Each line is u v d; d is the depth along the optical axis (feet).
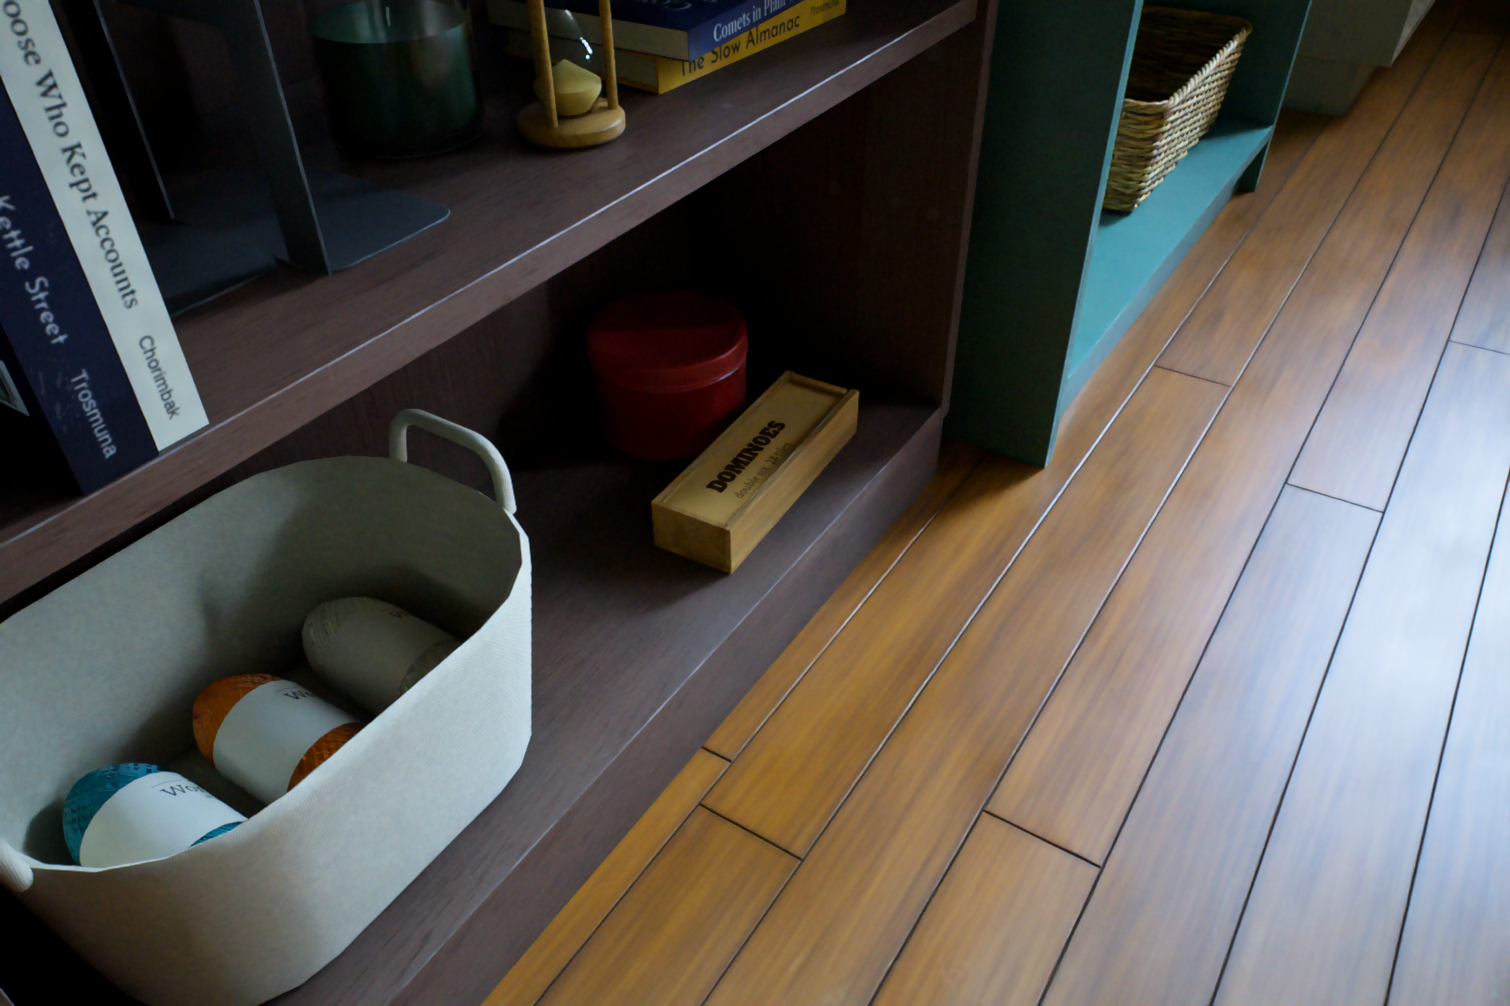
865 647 2.962
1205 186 4.478
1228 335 4.172
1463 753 2.686
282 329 1.463
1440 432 3.684
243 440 1.330
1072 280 3.167
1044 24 2.849
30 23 1.017
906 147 2.942
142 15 1.917
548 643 2.580
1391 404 3.810
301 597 2.444
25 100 1.034
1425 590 3.114
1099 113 2.889
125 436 1.212
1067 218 3.080
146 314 1.193
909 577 3.171
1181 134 4.385
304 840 1.748
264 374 1.379
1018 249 3.206
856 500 2.992
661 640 2.583
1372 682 2.858
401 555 2.439
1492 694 2.826
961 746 2.707
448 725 1.965
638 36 2.093
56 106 1.056
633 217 1.813
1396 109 5.879
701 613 2.650
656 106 2.081
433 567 2.424
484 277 1.575
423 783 1.980
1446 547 3.251
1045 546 3.269
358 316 1.488
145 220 1.715
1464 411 3.774
